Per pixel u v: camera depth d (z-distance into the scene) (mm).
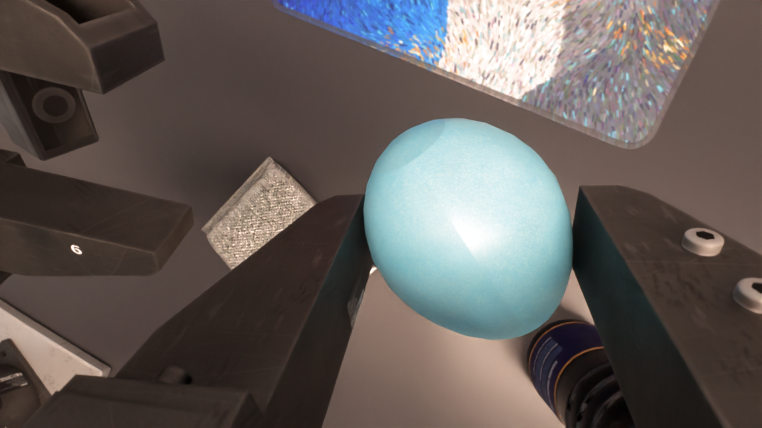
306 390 70
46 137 176
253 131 284
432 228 82
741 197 233
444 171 82
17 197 120
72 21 72
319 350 76
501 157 84
